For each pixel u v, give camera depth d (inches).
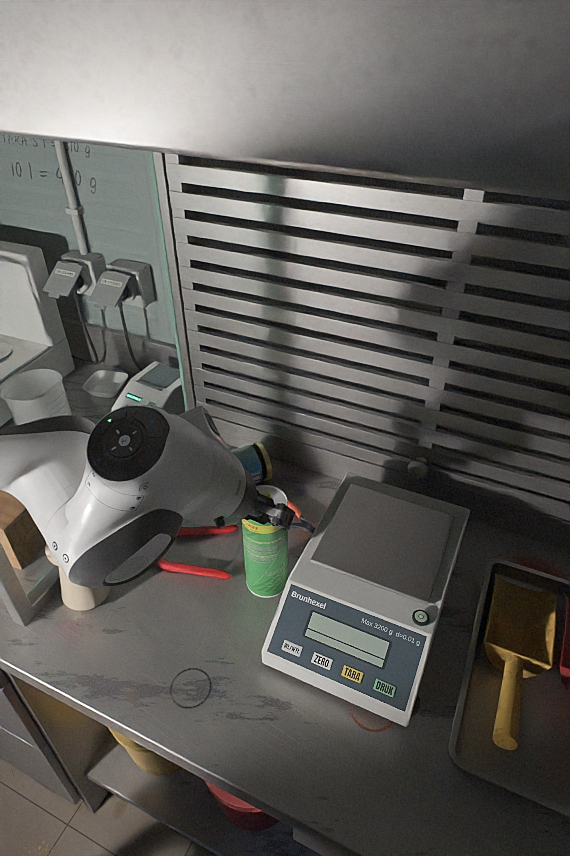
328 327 35.32
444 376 33.80
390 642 28.79
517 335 30.47
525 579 34.91
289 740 28.27
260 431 43.37
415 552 32.07
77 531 19.42
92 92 11.50
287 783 26.79
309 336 36.42
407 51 8.79
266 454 40.78
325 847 29.19
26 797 57.94
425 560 31.63
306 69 9.55
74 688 30.43
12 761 55.01
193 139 11.14
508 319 30.19
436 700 29.74
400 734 28.44
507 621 32.94
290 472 43.25
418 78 8.93
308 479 42.64
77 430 22.03
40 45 11.39
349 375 36.74
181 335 41.11
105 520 19.18
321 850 29.75
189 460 19.56
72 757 50.02
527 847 24.75
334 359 38.61
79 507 19.37
